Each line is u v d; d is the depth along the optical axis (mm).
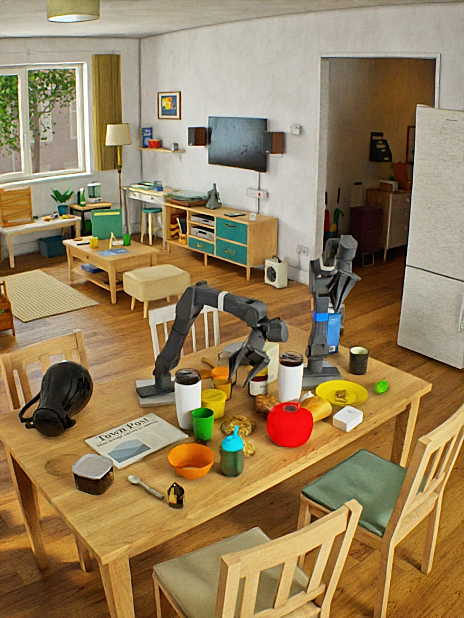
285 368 1997
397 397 2145
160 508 1556
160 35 6763
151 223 7337
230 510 2656
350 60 5920
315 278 2129
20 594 2088
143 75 7255
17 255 6996
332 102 5927
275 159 5799
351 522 1399
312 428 1952
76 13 3847
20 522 2513
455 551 2313
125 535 1446
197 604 1573
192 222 6452
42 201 7017
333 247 1896
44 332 4681
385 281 6019
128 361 4183
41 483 1641
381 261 6761
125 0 4348
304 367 2339
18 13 4520
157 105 7131
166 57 6780
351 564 2292
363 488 2095
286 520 2583
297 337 2691
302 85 5255
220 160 6363
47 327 4784
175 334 2037
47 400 1866
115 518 1510
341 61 5835
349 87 6031
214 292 1910
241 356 1802
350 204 6405
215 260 6714
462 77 3963
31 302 5354
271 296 5532
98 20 5366
